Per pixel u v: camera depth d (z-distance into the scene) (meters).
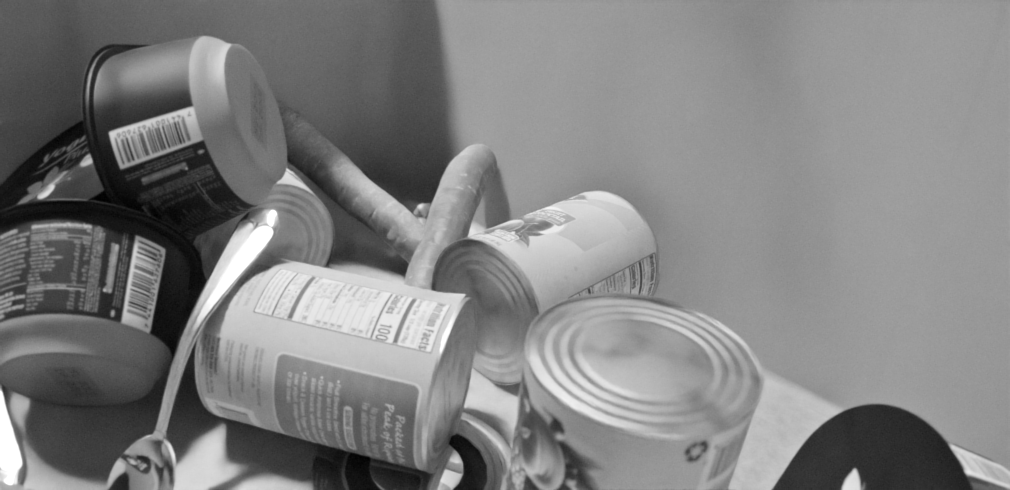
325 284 0.317
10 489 0.257
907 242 0.351
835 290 0.381
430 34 0.529
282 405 0.303
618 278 0.397
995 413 0.338
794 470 0.278
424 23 0.530
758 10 0.373
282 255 0.418
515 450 0.252
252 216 0.330
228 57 0.330
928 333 0.353
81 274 0.289
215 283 0.308
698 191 0.421
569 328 0.253
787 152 0.382
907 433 0.229
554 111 0.474
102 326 0.289
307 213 0.416
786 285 0.399
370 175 0.586
